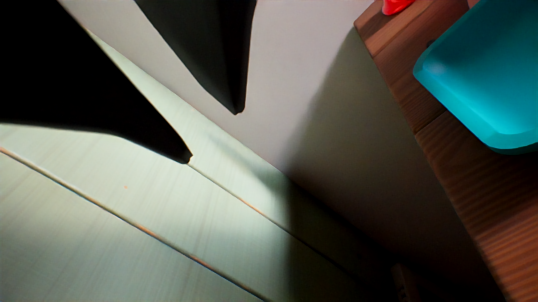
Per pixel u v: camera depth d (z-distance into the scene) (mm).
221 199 440
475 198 168
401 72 292
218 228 404
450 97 188
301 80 508
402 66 296
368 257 604
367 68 497
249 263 402
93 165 344
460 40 225
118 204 335
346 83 509
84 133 361
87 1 461
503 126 168
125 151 383
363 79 505
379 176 590
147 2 72
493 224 154
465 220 166
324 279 480
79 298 262
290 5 457
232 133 555
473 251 670
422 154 566
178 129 471
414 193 605
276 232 473
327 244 541
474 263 686
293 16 464
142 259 315
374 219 637
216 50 65
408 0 356
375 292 549
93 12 468
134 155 388
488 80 202
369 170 584
